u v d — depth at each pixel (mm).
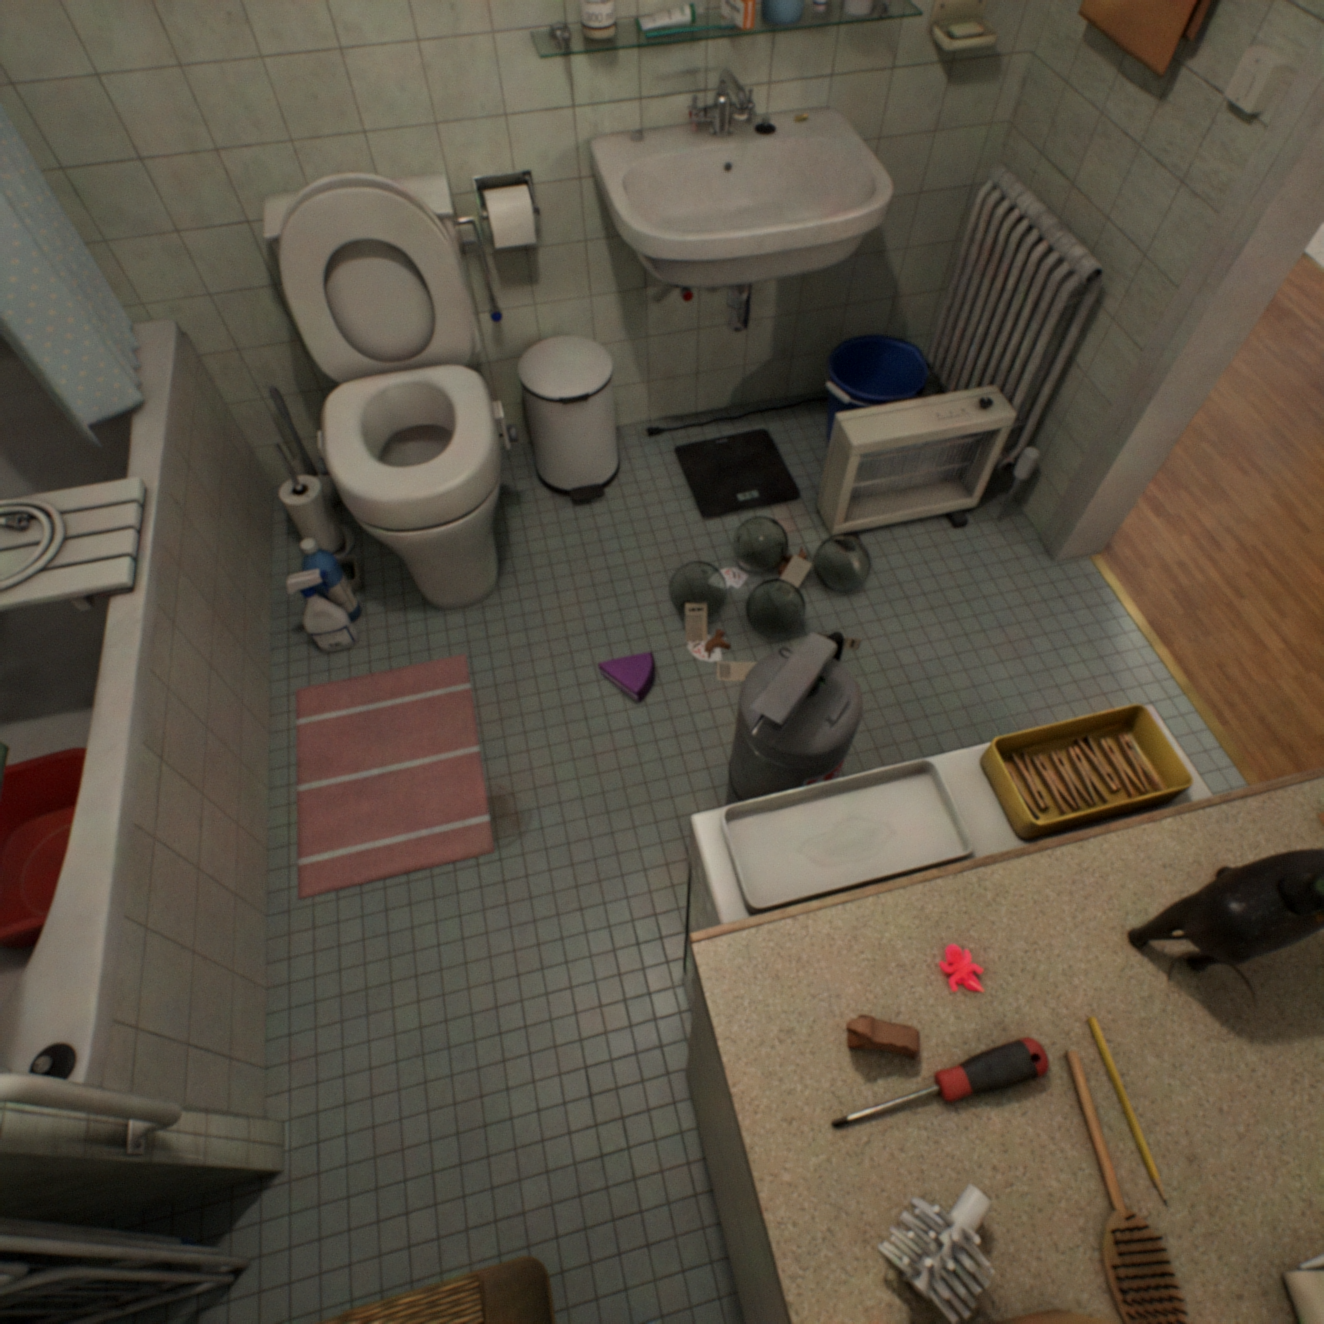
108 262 1816
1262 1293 663
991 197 1991
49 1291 1091
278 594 2196
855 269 2305
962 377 2263
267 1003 1633
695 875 1015
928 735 1957
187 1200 1453
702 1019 904
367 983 1653
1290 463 2455
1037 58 1921
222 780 1652
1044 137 1953
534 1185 1464
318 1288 1385
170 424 1765
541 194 1927
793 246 1670
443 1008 1626
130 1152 1052
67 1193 1136
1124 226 1774
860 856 912
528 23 1650
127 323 1874
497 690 2029
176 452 1774
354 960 1677
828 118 1886
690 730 1966
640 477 2432
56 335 1561
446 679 2042
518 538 2302
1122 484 2022
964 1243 642
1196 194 1585
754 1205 772
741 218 1906
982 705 2002
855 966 803
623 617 2151
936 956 808
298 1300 1376
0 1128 860
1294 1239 683
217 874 1543
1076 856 863
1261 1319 654
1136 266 1765
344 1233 1426
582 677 2049
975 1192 662
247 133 1684
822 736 1269
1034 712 1990
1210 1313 656
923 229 2255
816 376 2588
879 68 1886
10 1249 913
